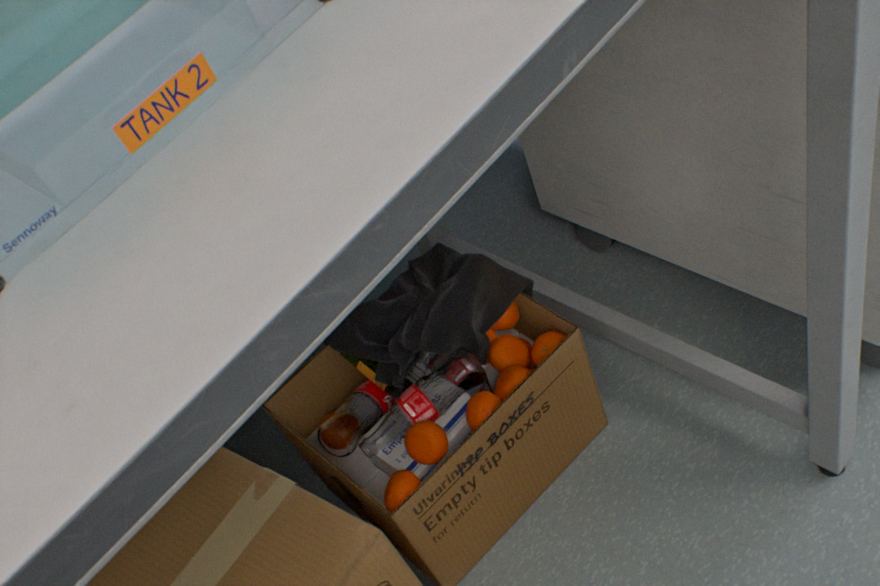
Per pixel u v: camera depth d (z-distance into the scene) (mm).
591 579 1253
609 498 1311
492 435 1179
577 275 1545
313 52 452
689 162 1202
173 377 359
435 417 1200
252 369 367
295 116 429
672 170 1236
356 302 439
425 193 398
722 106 1094
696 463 1309
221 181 416
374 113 417
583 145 1319
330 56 447
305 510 1090
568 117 1293
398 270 1648
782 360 1366
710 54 1047
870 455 1256
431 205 404
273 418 1257
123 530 353
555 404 1249
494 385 1308
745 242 1251
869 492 1229
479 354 1249
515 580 1278
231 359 358
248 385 368
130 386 362
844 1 708
